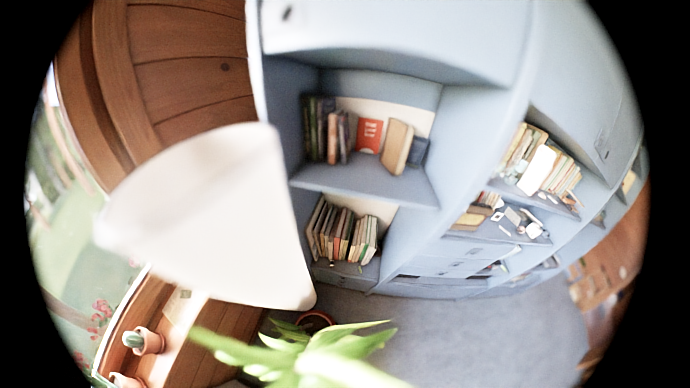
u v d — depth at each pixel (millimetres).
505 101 136
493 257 404
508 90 123
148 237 55
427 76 311
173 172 203
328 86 474
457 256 445
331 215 844
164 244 68
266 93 236
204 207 88
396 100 452
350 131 579
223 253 119
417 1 91
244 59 403
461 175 278
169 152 185
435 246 428
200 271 106
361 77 428
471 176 241
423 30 119
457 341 653
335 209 887
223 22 234
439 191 376
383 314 952
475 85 208
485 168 207
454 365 498
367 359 671
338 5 119
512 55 81
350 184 413
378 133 540
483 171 213
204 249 99
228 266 132
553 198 245
